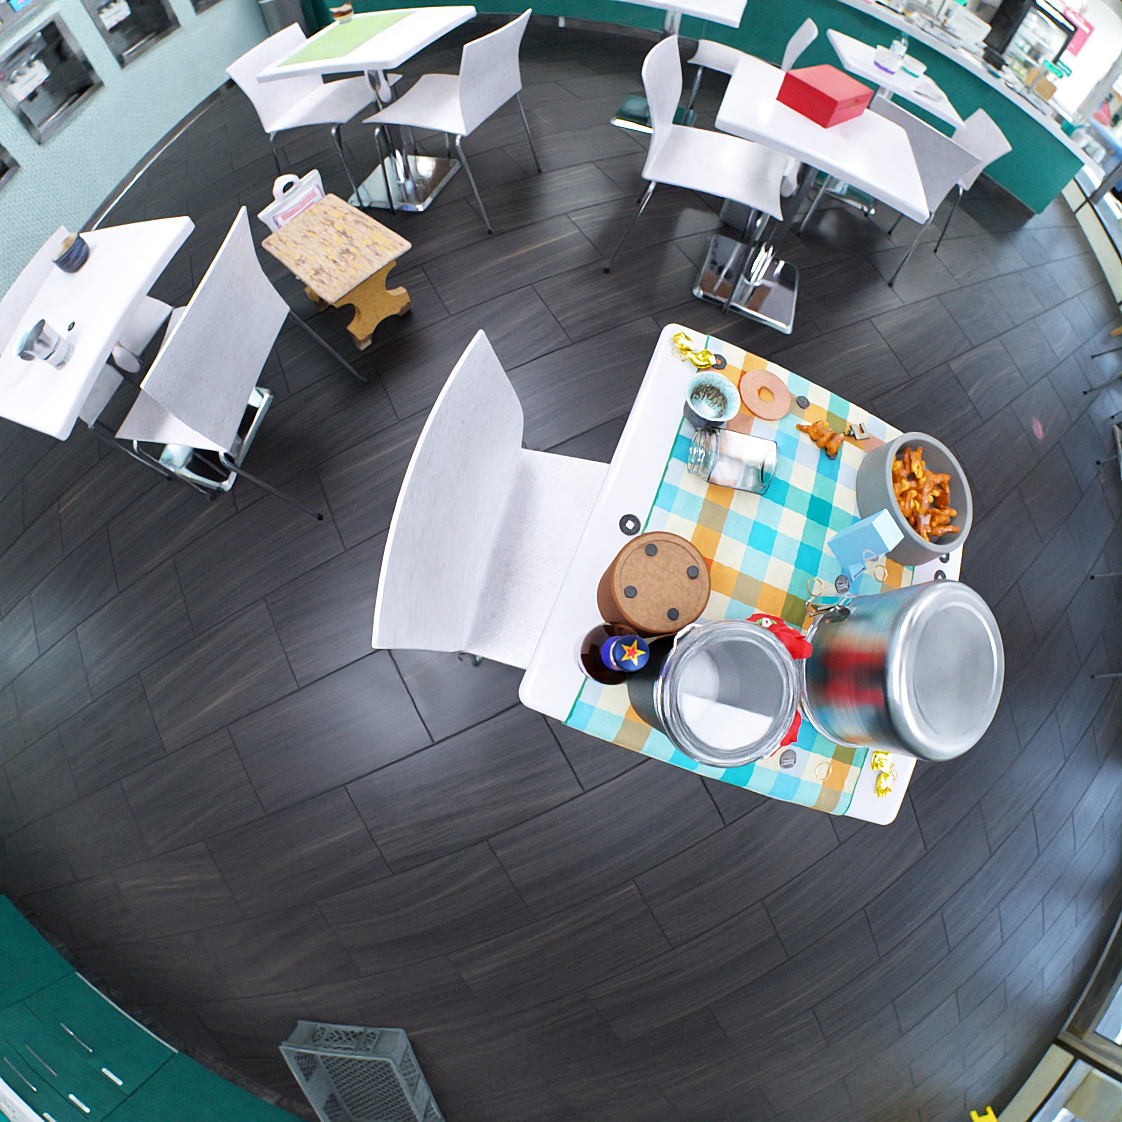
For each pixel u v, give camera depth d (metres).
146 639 1.336
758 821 1.221
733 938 1.148
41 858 1.153
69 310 0.714
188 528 1.404
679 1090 1.017
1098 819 1.098
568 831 1.230
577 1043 1.082
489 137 1.742
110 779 1.241
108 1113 0.425
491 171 1.683
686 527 0.593
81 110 1.152
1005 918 1.064
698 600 0.455
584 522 0.925
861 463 0.603
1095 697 1.221
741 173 1.123
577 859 1.214
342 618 1.345
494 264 1.569
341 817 1.238
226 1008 1.077
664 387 0.630
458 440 0.669
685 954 1.144
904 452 0.562
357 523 1.395
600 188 1.653
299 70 0.898
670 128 1.192
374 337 1.517
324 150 1.772
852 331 1.519
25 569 1.390
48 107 0.996
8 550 1.409
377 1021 1.097
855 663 0.438
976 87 1.189
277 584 1.365
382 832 1.231
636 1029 1.089
